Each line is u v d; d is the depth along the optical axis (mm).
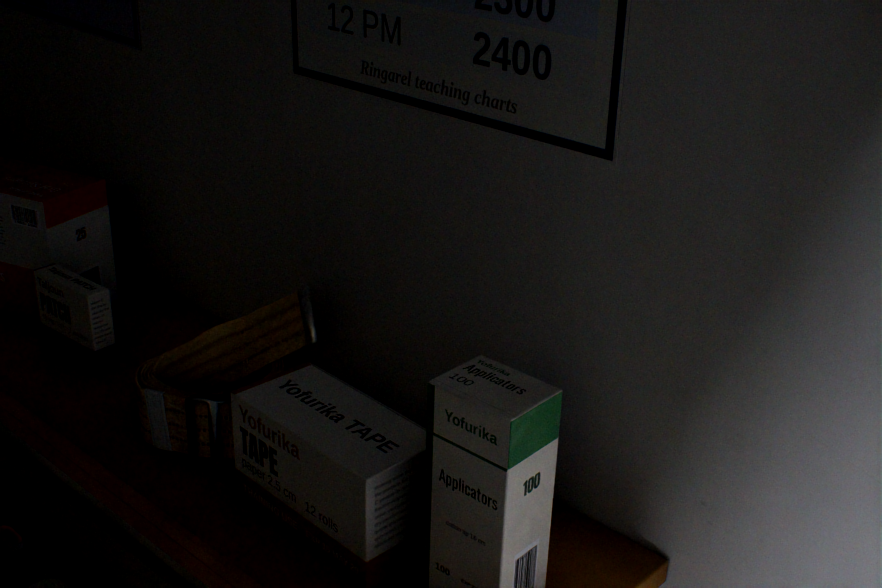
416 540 722
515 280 774
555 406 626
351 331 925
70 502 1423
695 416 700
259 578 707
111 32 1042
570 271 736
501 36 714
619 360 730
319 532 720
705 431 698
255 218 972
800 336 630
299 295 871
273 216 953
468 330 824
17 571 1439
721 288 658
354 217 877
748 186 624
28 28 1155
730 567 718
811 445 647
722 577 725
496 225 771
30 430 857
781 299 632
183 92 991
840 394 624
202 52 952
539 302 765
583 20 666
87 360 950
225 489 796
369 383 930
